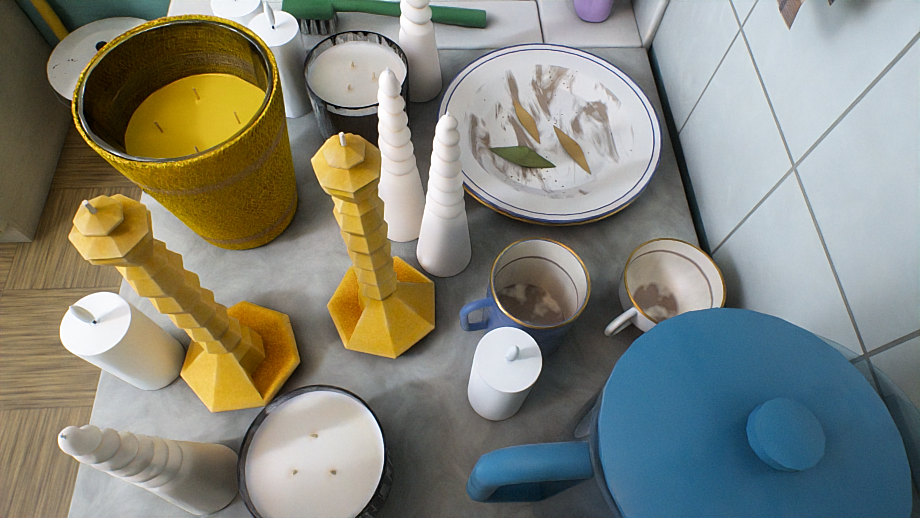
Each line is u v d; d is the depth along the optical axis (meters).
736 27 0.516
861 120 0.372
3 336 1.379
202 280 0.546
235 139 0.407
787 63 0.446
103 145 0.402
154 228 0.569
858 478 0.241
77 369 1.349
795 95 0.437
